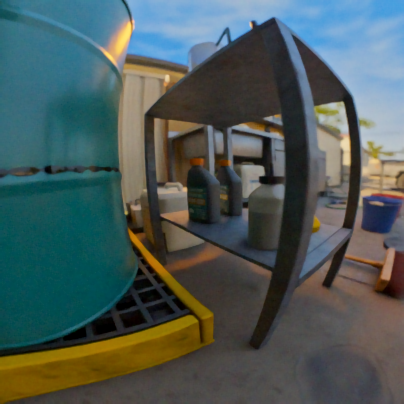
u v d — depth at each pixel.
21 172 0.140
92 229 0.243
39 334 0.131
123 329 0.198
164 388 0.141
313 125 0.150
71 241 0.204
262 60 0.210
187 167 1.798
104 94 0.239
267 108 0.460
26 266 0.144
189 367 0.198
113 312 0.238
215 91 0.355
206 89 0.344
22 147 0.137
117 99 0.304
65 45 0.122
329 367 0.146
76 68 0.159
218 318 0.353
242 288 0.482
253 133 1.278
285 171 0.174
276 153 1.466
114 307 0.253
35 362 0.090
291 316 0.329
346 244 0.382
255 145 1.370
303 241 0.174
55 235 0.182
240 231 0.421
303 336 0.251
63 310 0.172
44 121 0.151
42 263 0.162
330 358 0.167
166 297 0.295
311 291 0.418
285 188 0.178
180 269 0.617
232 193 0.559
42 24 0.077
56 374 0.099
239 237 0.380
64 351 0.125
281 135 2.440
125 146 1.424
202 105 0.451
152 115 0.519
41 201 0.166
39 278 0.155
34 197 0.158
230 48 0.181
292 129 0.155
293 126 0.153
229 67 0.243
